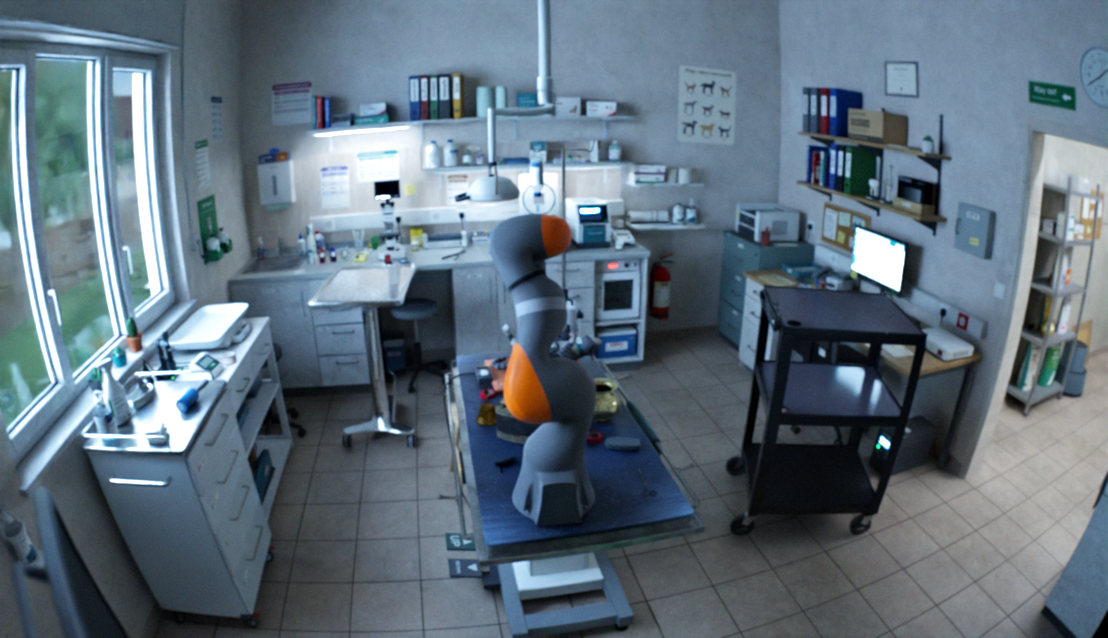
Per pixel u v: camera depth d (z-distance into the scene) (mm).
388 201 3823
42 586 1074
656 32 4069
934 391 2848
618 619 1966
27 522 1104
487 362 2593
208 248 3055
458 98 3761
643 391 3982
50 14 1177
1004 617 1580
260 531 2084
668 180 4325
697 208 4567
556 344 2498
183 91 2594
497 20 3854
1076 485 2226
